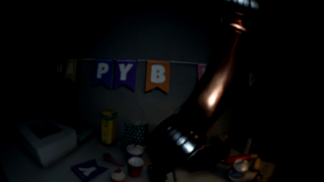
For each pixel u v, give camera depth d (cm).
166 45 70.5
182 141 10.0
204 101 10.4
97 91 76.0
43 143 23.6
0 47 39.8
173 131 11.7
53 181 13.2
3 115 40.1
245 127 42.8
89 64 81.4
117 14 84.1
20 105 71.7
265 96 96.3
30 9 70.6
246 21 7.4
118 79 47.1
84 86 79.3
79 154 38.0
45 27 108.0
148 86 43.9
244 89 50.1
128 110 69.0
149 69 44.6
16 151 13.6
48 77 92.8
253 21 6.7
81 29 90.9
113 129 59.2
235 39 9.2
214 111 9.1
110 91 73.8
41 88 94.3
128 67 46.7
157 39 72.6
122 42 78.0
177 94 63.9
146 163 39.1
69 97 81.4
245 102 47.9
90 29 87.9
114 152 47.7
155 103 66.0
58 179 15.6
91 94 76.8
